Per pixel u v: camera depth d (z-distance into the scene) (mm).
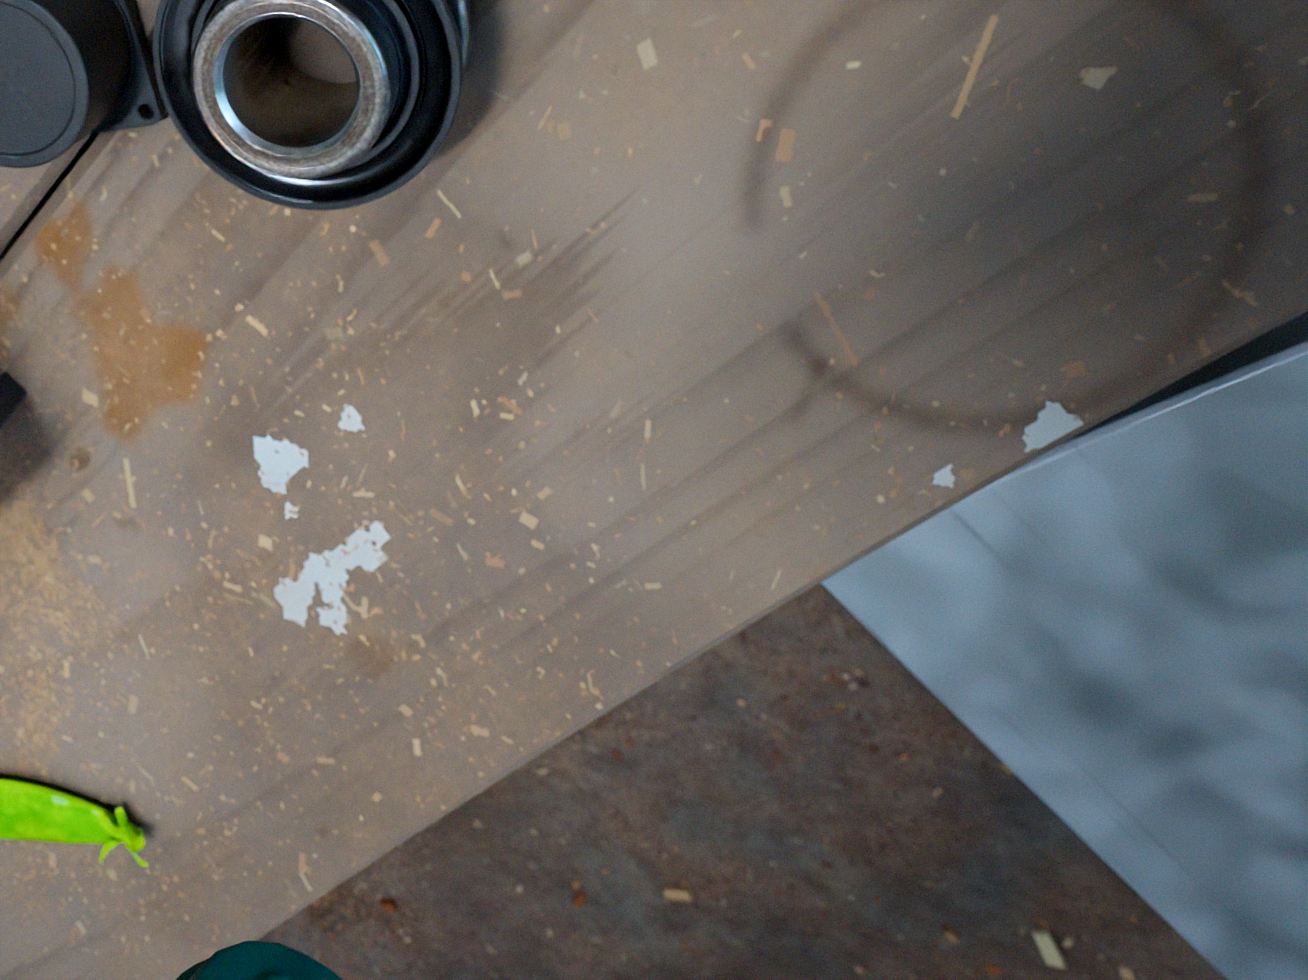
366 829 387
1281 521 385
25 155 299
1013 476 402
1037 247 265
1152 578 402
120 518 370
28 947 460
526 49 279
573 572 329
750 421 298
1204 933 445
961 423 283
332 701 372
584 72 277
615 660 336
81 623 391
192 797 406
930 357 280
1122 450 389
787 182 274
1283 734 410
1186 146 250
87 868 435
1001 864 1368
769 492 303
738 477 304
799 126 268
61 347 351
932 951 1437
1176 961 1351
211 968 120
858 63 260
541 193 291
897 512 296
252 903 416
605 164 284
